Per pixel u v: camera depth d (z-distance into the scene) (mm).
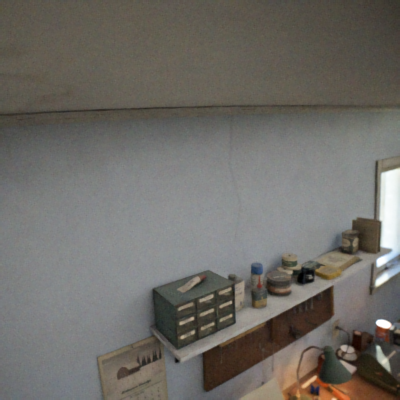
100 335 1031
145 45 388
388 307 2077
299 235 1472
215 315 1027
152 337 1120
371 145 1725
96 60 431
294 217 1440
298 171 1421
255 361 1385
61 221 934
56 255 937
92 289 1001
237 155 1232
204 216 1184
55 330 957
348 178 1634
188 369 1229
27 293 907
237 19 325
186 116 1096
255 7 296
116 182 1004
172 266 1138
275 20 333
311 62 545
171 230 1120
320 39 411
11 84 508
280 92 902
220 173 1200
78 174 944
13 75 457
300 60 526
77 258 968
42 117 865
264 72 607
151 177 1061
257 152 1283
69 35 328
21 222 881
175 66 507
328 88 885
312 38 405
